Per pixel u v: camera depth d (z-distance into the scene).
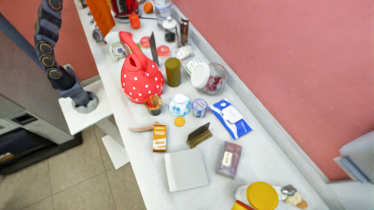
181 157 0.555
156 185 0.558
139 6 1.039
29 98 1.125
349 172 0.324
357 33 0.290
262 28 0.461
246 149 0.589
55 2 0.539
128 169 1.500
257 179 0.542
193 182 0.517
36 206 1.420
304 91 0.424
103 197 1.411
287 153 0.554
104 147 1.614
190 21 0.818
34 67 1.368
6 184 1.526
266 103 0.568
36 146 1.280
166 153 0.605
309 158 0.497
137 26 0.921
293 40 0.396
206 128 0.593
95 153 1.593
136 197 1.390
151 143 0.627
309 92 0.413
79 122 0.909
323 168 0.467
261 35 0.473
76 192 1.446
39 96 1.253
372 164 0.274
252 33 0.500
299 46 0.389
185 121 0.657
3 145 1.163
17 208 1.425
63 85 0.744
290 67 0.432
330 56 0.341
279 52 0.443
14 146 1.192
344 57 0.321
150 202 0.537
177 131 0.640
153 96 0.638
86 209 1.379
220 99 0.689
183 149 0.607
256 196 0.405
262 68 0.520
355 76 0.317
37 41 0.582
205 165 0.575
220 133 0.623
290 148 0.532
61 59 1.604
